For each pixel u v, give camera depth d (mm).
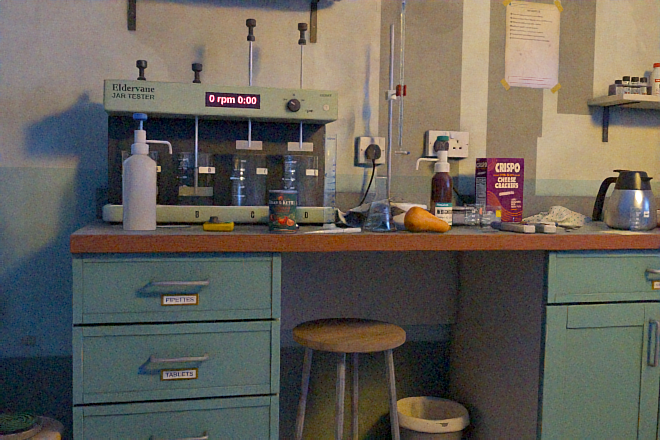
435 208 1801
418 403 2245
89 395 1479
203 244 1503
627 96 2227
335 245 1579
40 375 2008
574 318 1775
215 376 1551
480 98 2312
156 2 2029
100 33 1994
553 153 2395
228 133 1987
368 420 2278
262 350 1575
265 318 1570
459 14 2275
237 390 1561
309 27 2150
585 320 1784
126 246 1462
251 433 1580
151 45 2033
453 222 1979
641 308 1826
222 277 1541
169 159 1950
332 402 2243
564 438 1794
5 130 1945
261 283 1565
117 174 1916
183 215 1793
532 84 2356
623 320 1814
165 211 1781
